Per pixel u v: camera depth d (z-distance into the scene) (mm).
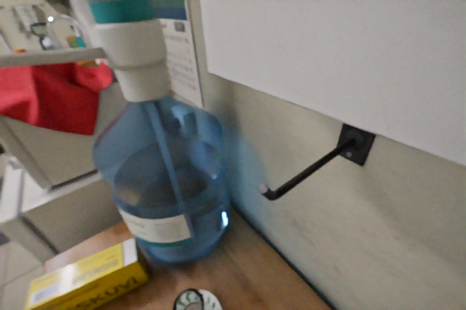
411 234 266
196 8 444
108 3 284
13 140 541
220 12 194
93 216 722
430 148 107
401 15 97
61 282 428
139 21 307
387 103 115
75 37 2352
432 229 244
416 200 245
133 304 476
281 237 534
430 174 224
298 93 159
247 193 591
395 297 323
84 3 523
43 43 1950
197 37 484
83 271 444
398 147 239
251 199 586
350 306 420
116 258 462
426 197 236
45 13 2344
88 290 437
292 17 139
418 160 228
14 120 526
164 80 381
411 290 297
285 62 158
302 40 140
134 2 294
